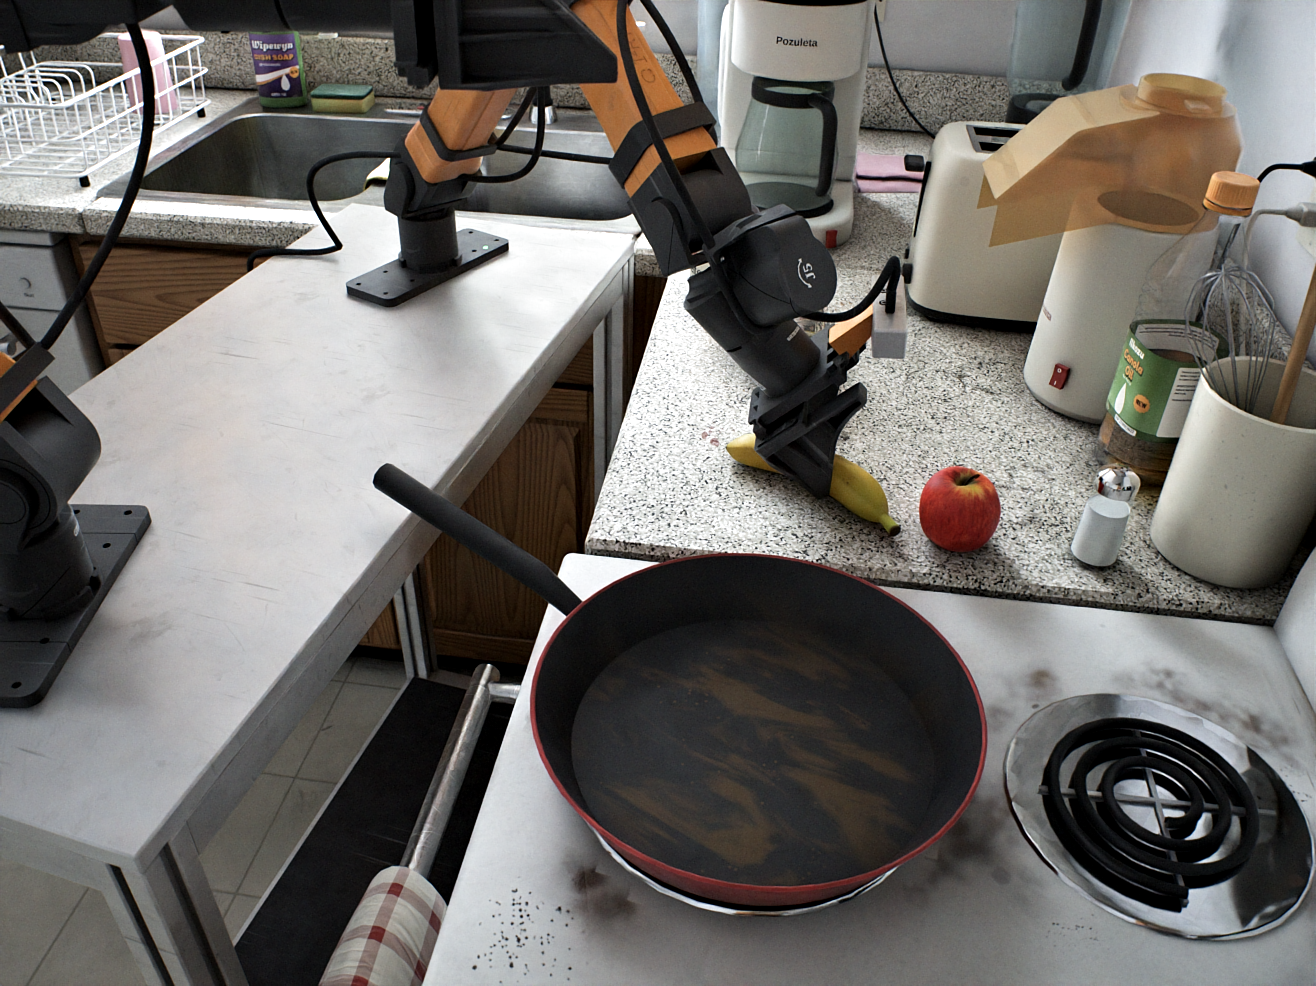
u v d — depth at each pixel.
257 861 1.651
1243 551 0.815
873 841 0.623
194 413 0.928
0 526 0.635
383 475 0.784
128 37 1.662
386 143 1.807
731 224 0.785
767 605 0.775
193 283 1.505
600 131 1.760
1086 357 1.002
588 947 0.579
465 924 0.588
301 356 1.018
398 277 1.147
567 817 0.650
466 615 1.808
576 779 0.654
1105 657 0.778
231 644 0.696
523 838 0.636
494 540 0.746
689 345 1.149
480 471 0.944
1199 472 0.813
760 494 0.926
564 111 1.858
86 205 1.454
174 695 0.657
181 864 0.603
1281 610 0.801
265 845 1.676
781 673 0.734
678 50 0.826
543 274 1.187
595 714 0.698
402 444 0.897
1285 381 0.814
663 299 1.248
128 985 1.474
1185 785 0.671
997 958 0.580
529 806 0.656
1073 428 1.033
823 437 0.868
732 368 1.110
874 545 0.872
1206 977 0.571
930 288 1.192
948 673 0.692
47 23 0.478
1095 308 0.978
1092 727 0.708
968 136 1.166
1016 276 1.158
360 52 1.863
